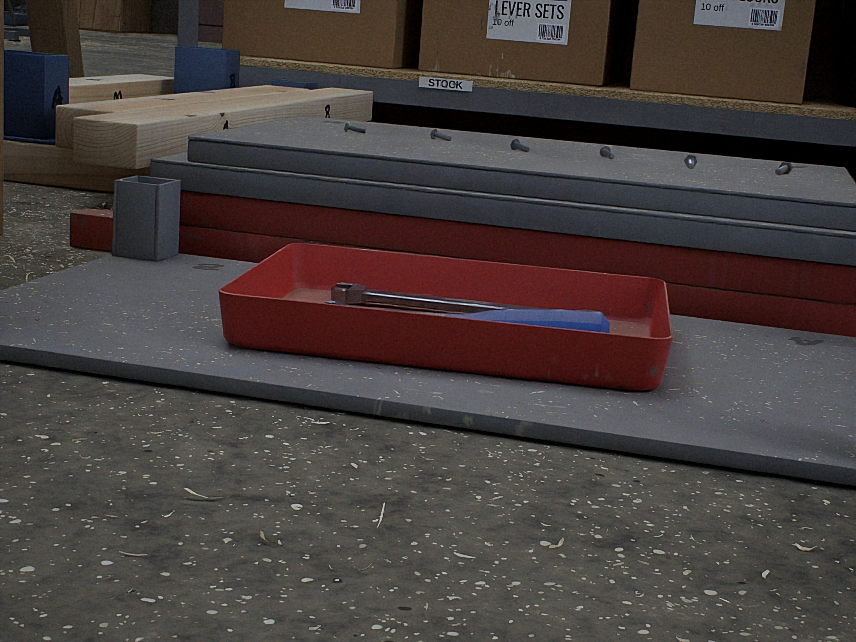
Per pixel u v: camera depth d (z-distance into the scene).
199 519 0.577
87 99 1.765
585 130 2.446
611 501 0.636
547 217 1.033
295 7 2.193
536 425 0.712
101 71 3.453
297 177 1.077
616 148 1.277
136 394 0.746
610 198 1.030
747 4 2.021
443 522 0.594
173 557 0.536
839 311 0.999
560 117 2.057
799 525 0.624
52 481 0.607
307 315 0.794
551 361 0.781
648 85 2.077
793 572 0.569
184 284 0.977
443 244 1.063
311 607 0.501
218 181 1.094
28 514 0.568
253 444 0.678
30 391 0.737
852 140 1.960
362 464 0.661
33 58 1.454
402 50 2.207
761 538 0.604
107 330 0.831
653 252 1.024
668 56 2.062
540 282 0.960
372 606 0.506
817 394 0.809
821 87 2.332
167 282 0.980
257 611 0.495
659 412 0.746
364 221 1.075
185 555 0.539
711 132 2.006
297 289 0.975
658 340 0.767
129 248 1.054
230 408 0.734
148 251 1.051
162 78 1.985
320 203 1.076
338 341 0.797
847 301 0.996
